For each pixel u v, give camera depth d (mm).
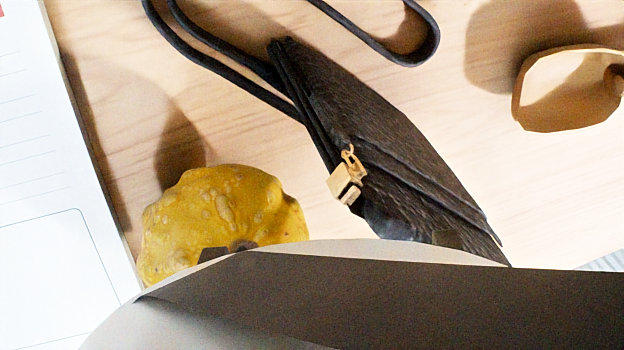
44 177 238
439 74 273
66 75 227
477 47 270
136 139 253
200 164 268
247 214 221
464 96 283
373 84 267
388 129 215
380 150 187
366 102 228
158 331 59
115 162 256
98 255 267
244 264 65
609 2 274
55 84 218
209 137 261
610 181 345
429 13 245
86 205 251
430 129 289
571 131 287
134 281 280
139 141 254
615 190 351
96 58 228
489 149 306
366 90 248
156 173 264
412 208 168
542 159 320
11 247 252
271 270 60
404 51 262
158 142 256
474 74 278
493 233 203
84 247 263
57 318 281
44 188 241
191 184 232
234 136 264
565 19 273
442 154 300
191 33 224
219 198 221
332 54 254
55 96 221
